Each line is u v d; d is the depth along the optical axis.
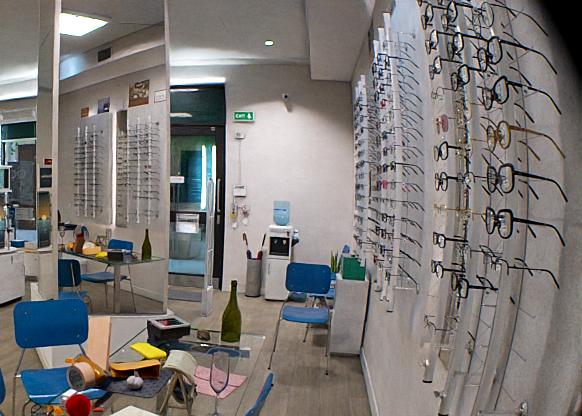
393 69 1.583
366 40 3.486
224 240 6.442
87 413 1.421
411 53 1.628
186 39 5.222
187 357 1.560
